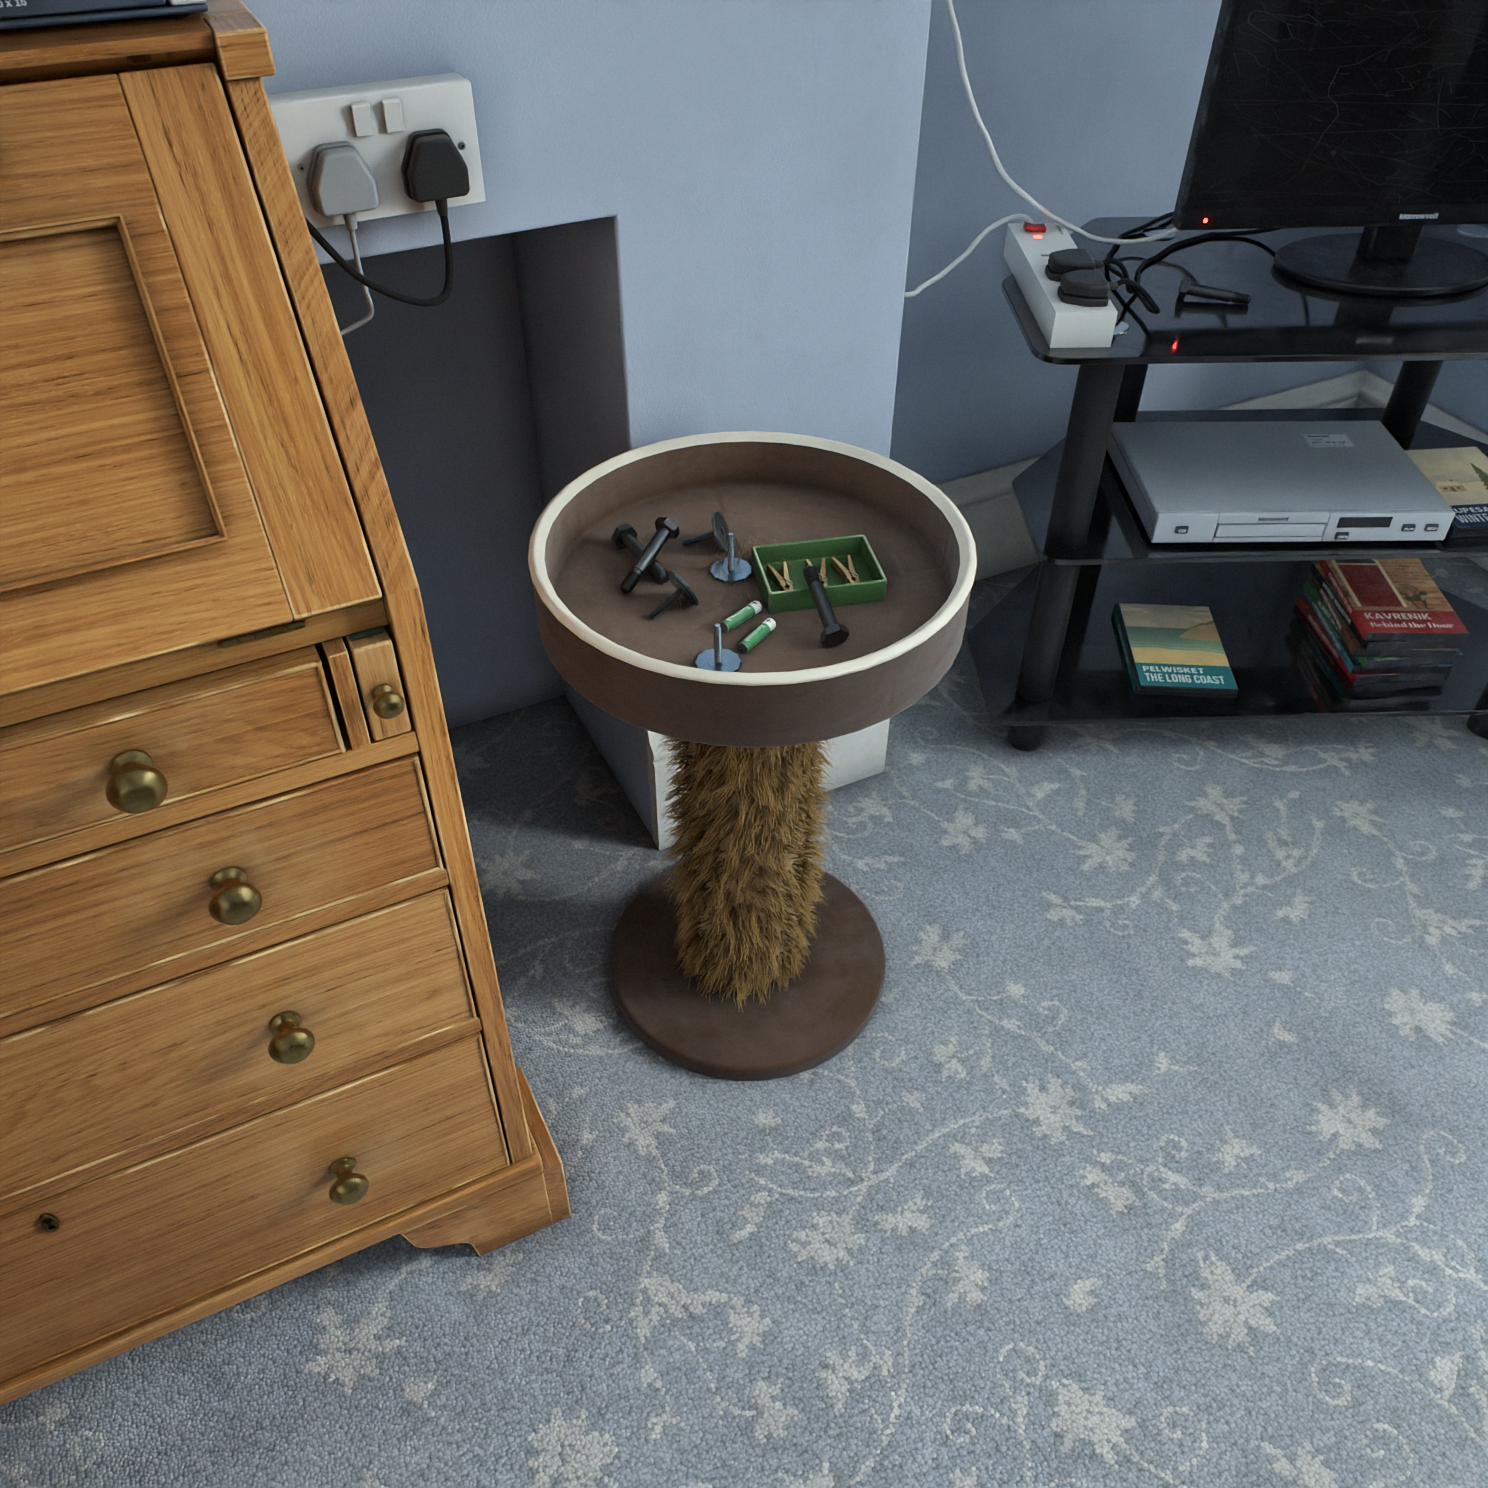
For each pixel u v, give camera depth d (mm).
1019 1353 1153
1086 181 1703
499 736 1768
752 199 1150
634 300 1157
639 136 1068
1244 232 1564
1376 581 1764
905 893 1561
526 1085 1241
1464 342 1349
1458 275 1453
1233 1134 1320
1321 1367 1147
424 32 948
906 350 1738
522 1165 1154
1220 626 1823
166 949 817
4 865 727
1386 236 1464
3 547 658
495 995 997
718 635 1020
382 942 903
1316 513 1515
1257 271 1487
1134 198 1757
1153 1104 1346
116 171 673
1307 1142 1314
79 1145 889
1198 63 1669
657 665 961
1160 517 1511
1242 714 1680
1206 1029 1417
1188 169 1373
